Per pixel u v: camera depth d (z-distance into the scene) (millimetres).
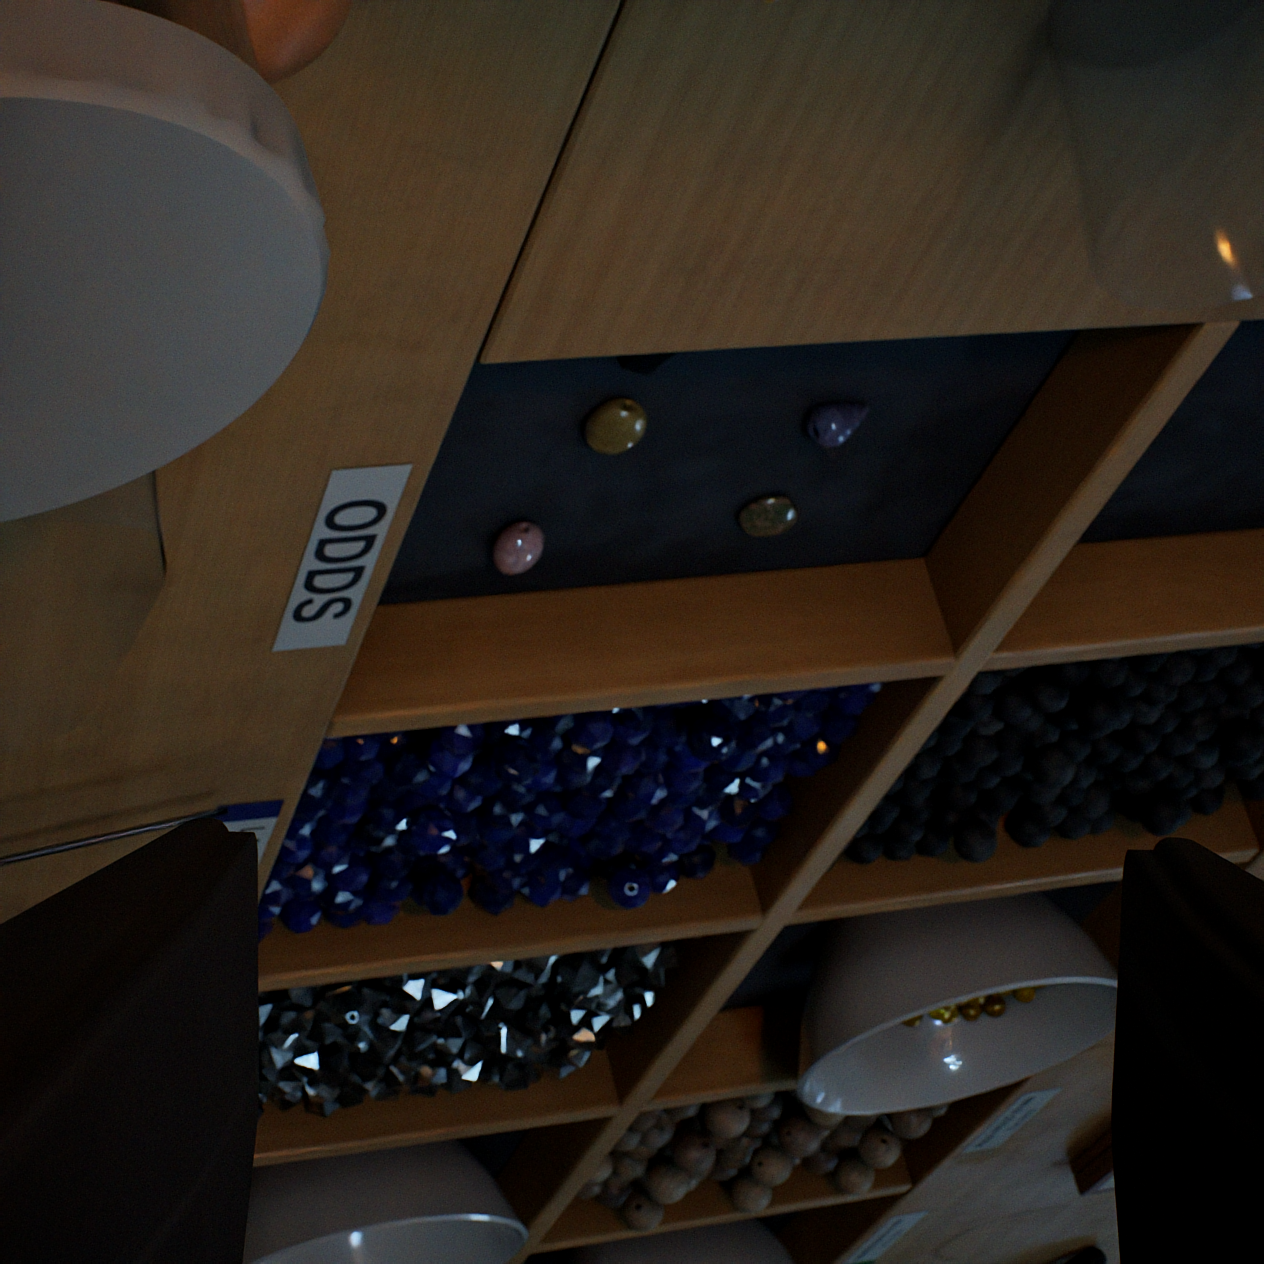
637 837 1042
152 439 445
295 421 718
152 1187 97
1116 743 1073
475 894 1060
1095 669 1008
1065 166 698
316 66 600
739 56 631
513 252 676
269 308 422
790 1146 1361
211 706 840
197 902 103
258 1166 1283
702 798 1023
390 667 883
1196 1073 100
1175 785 1115
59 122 374
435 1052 1196
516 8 599
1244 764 1123
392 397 719
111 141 380
